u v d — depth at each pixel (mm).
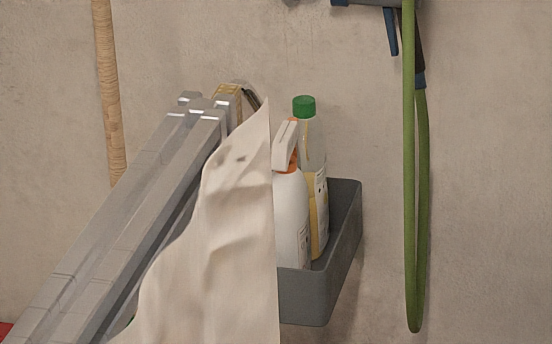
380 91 2461
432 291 2621
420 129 2399
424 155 2414
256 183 1088
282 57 2476
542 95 2398
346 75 2463
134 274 936
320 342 2731
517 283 2574
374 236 2595
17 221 2771
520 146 2451
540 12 2336
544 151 2445
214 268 1046
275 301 1162
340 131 2520
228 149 1039
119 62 2556
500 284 2587
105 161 2659
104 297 872
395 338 2689
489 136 2456
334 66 2464
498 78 2401
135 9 2498
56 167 2686
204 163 1057
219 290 1062
